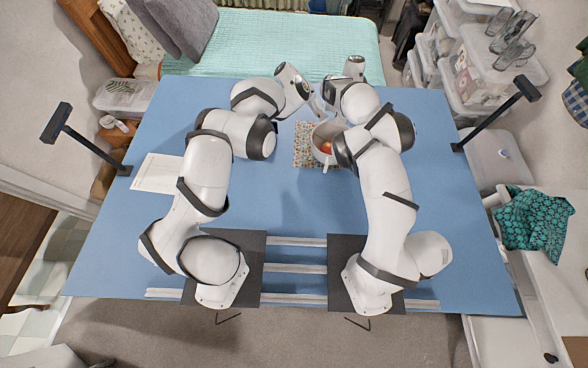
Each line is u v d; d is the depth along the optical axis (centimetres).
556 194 103.6
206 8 166.5
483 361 116.6
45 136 70.5
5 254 117.4
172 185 102.9
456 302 84.9
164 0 134.7
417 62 222.0
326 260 90.3
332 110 107.2
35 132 114.9
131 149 111.0
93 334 135.4
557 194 103.6
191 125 119.0
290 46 174.1
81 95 137.4
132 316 140.2
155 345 134.0
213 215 48.9
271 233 94.5
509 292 87.1
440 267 51.7
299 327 140.4
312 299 81.6
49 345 132.1
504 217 96.2
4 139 103.1
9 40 102.7
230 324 139.9
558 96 124.7
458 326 143.4
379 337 139.4
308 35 181.3
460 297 85.8
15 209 120.7
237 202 100.3
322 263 89.7
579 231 95.9
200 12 160.1
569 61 120.5
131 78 166.7
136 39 148.0
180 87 131.4
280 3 280.3
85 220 166.3
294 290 85.0
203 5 163.2
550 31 130.9
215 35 177.0
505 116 156.6
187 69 159.8
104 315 139.9
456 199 104.4
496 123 163.5
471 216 100.8
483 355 117.8
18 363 106.0
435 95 135.2
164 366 129.7
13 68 104.7
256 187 103.9
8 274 119.0
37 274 149.1
